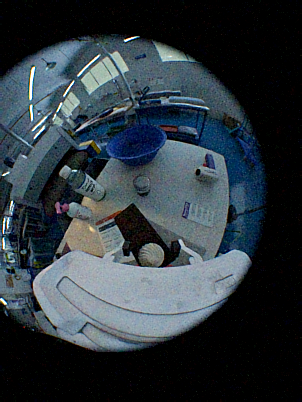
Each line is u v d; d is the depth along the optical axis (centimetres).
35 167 64.9
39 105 196.9
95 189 31.6
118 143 42.8
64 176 22.4
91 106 298.3
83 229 37.5
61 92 202.5
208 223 12.5
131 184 34.4
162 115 160.8
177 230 18.6
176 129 98.0
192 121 93.5
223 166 11.5
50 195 81.9
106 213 34.9
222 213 9.6
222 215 9.4
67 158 104.4
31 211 205.5
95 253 29.0
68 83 142.2
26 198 65.5
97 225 34.4
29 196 68.2
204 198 16.1
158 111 78.7
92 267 5.5
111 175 42.7
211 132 57.0
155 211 25.1
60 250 39.7
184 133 83.3
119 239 27.2
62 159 121.3
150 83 89.5
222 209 10.0
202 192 17.1
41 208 83.9
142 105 83.4
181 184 23.0
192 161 22.3
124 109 102.4
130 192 33.1
